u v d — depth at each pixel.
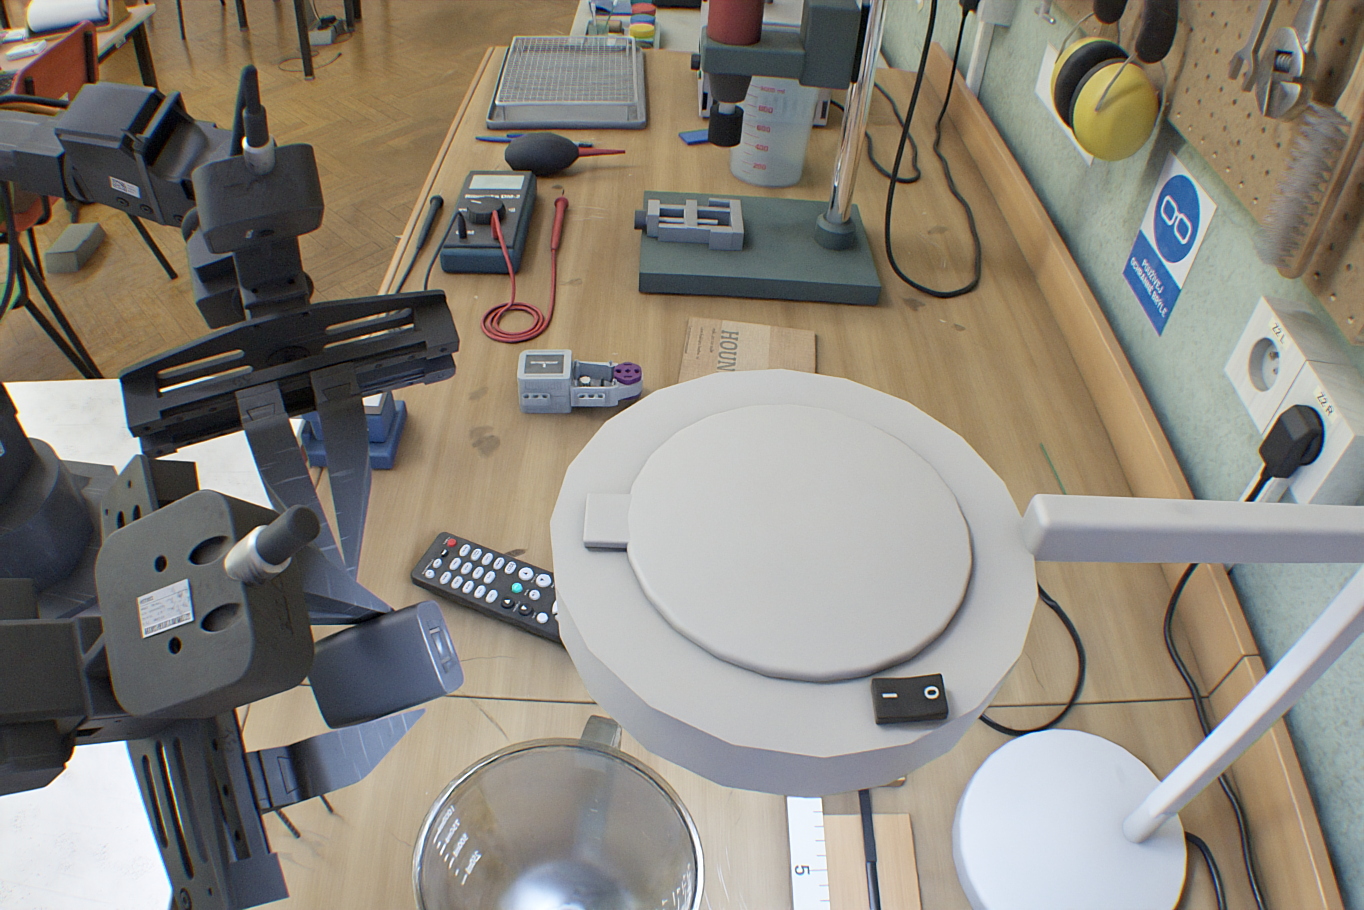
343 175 2.779
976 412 0.854
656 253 0.950
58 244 2.394
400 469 0.762
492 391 0.833
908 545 0.280
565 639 0.283
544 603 0.653
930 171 1.186
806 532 0.280
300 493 0.356
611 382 0.834
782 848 0.562
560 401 0.809
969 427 0.839
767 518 0.283
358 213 2.619
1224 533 0.281
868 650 0.255
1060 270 0.951
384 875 0.531
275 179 0.301
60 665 0.215
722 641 0.255
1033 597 0.276
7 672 0.201
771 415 0.318
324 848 0.538
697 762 0.255
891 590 0.268
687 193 1.040
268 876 0.255
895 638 0.258
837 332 0.923
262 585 0.196
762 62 0.810
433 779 0.579
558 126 1.195
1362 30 0.457
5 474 0.645
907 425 0.325
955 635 0.265
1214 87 0.647
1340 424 0.495
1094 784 0.572
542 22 3.797
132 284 2.354
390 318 0.401
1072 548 0.285
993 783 0.576
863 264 0.962
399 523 0.723
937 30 1.469
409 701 0.342
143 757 0.269
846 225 0.962
